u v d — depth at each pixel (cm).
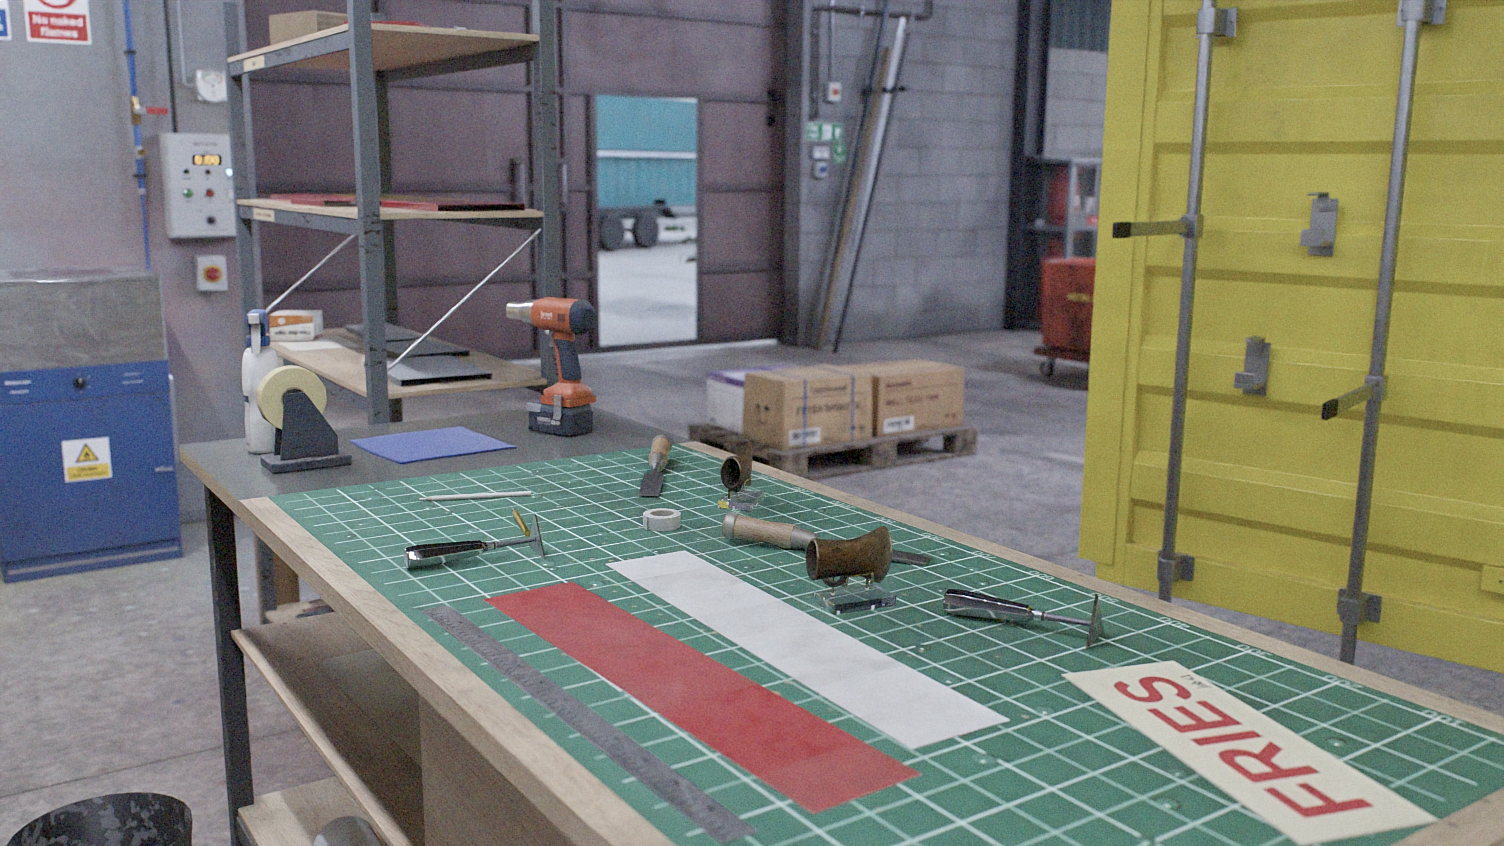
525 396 787.3
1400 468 308.0
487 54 291.0
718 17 957.9
